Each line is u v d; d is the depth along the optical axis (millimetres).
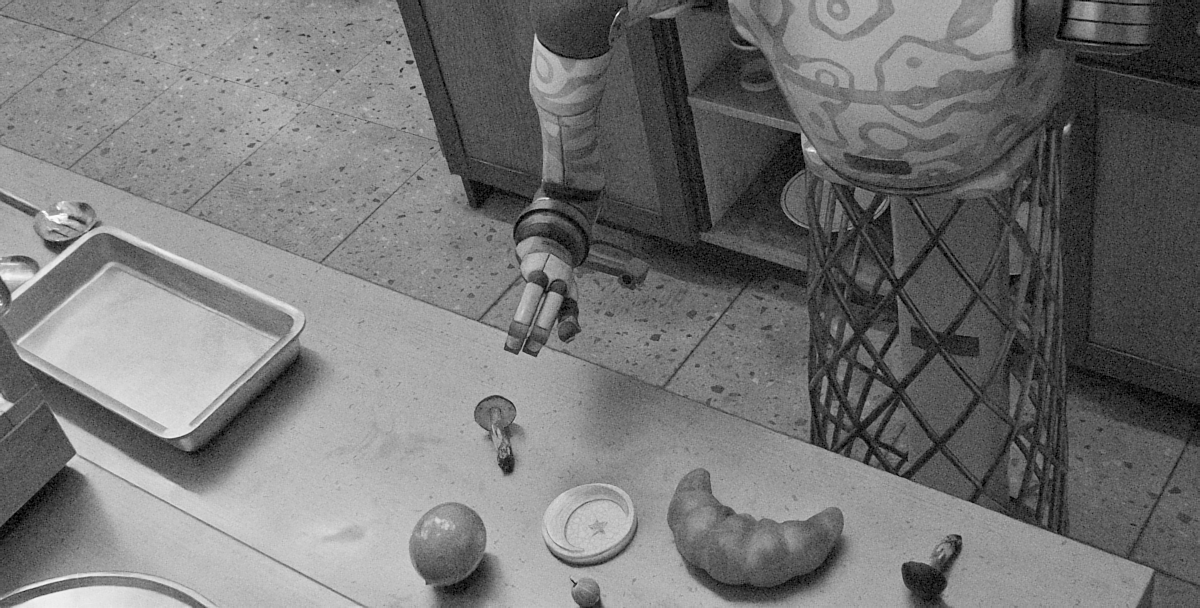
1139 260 2111
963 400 1788
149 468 1355
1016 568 1117
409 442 1321
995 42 1222
